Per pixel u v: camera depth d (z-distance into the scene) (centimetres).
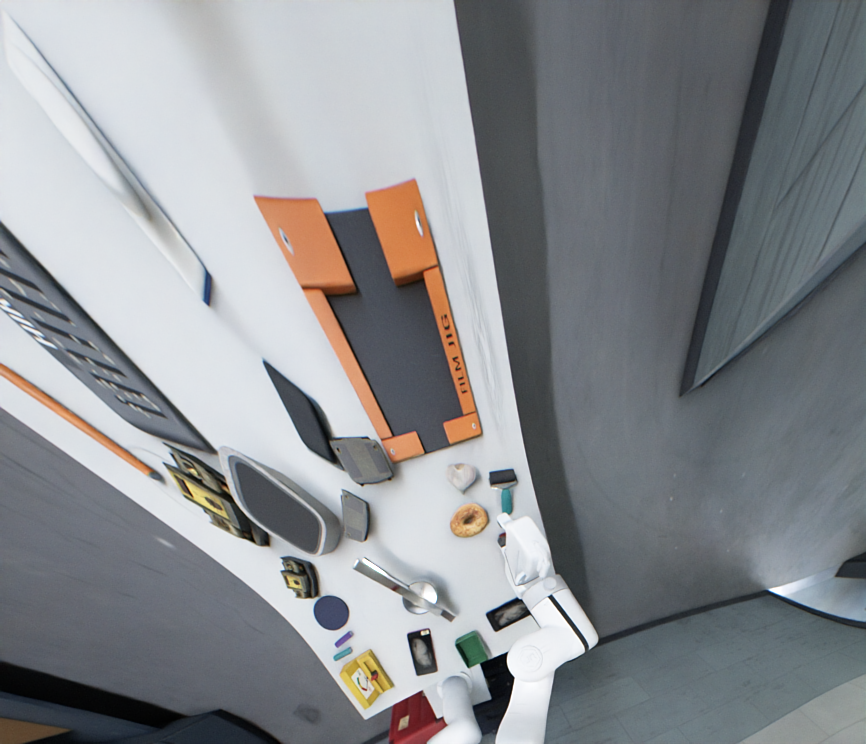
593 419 106.3
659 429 115.7
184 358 43.0
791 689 135.6
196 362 43.1
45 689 120.0
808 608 178.4
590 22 82.5
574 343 95.3
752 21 90.6
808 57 85.6
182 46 38.2
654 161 90.4
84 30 37.8
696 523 153.1
